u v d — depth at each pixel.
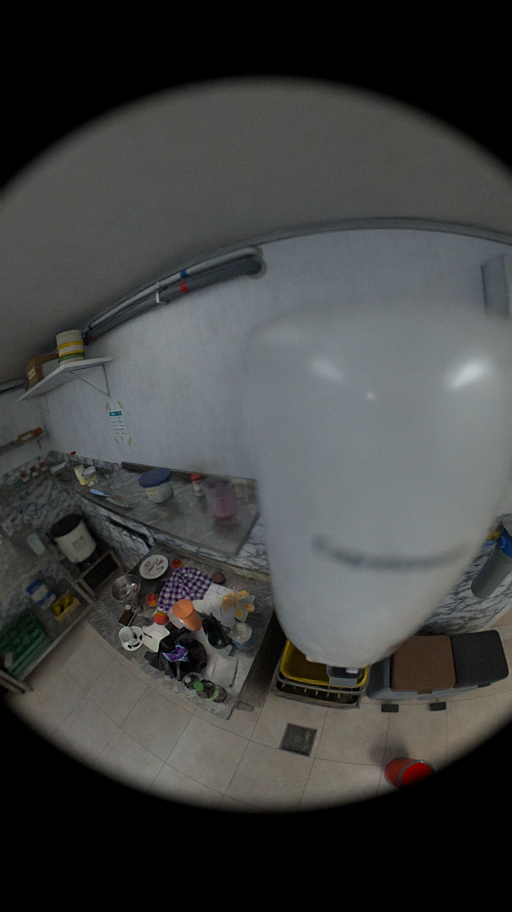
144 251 0.403
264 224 0.387
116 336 0.749
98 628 0.659
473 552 0.167
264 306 0.536
